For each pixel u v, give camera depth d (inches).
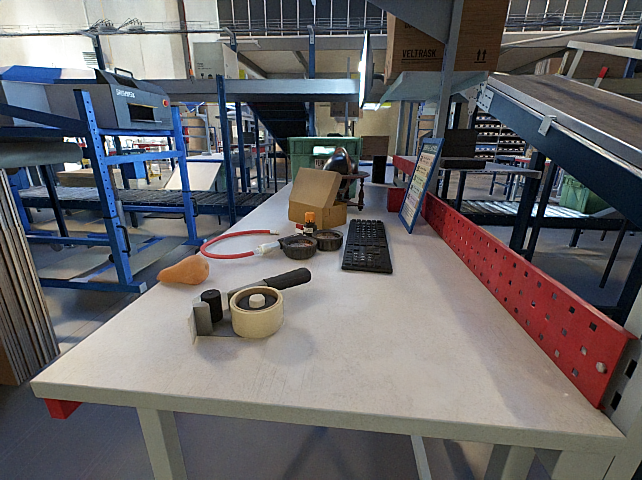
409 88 59.06
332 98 112.55
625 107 58.40
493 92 72.13
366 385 15.82
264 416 14.93
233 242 36.57
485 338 19.66
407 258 32.46
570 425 13.76
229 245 35.56
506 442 13.93
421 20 40.91
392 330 20.34
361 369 16.90
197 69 109.00
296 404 14.64
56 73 72.10
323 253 33.52
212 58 107.40
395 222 46.07
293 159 61.21
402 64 44.85
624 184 36.93
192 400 15.05
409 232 40.66
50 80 70.99
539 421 13.93
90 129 66.93
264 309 18.73
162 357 17.60
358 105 148.50
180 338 19.26
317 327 20.55
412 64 44.70
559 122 49.89
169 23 379.23
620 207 37.33
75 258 95.60
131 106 94.82
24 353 51.99
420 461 38.85
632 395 13.14
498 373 16.75
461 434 14.04
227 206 117.37
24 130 68.75
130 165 81.00
